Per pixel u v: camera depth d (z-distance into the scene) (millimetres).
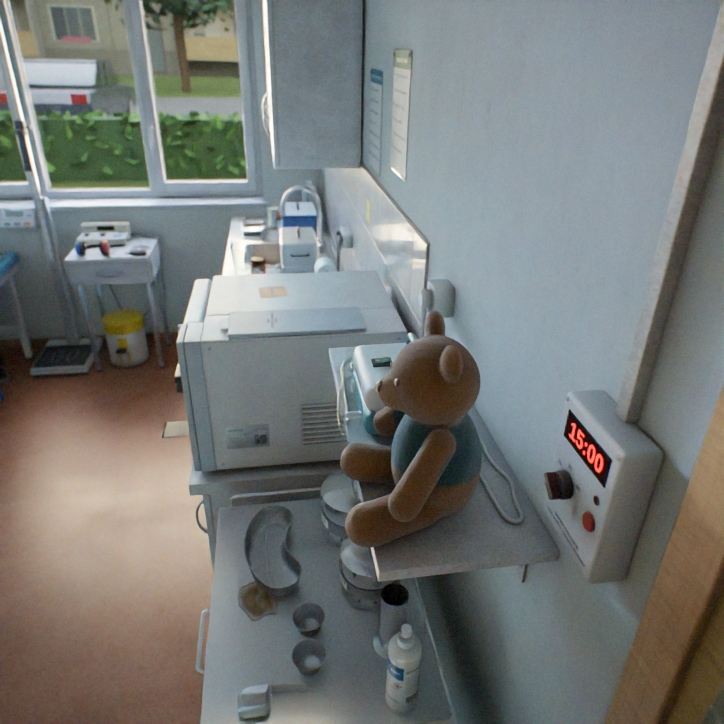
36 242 3751
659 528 569
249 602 1202
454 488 758
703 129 461
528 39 787
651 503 579
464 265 1102
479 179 999
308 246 2654
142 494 2761
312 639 1094
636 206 576
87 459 2979
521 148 827
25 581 2307
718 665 500
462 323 1134
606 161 622
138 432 3193
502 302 928
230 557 1306
